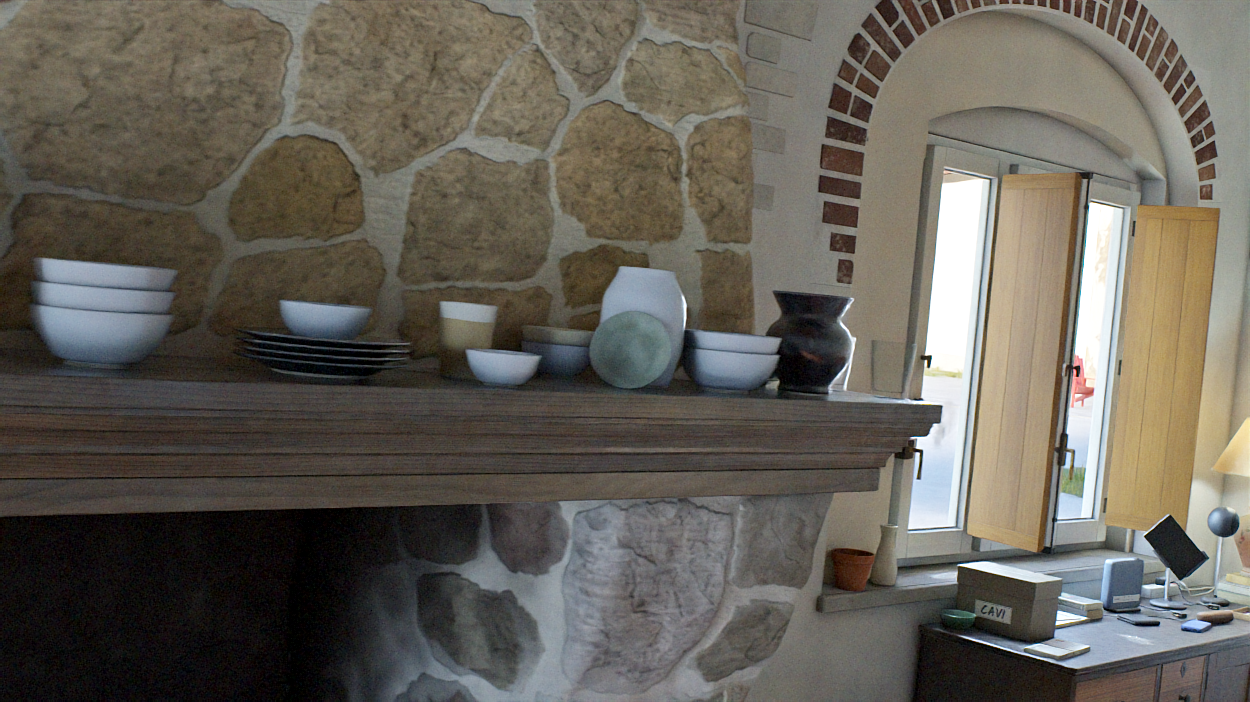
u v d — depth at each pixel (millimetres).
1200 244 5303
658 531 2115
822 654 4225
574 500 1927
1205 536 5741
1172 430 5347
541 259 2232
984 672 4321
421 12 2144
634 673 2202
